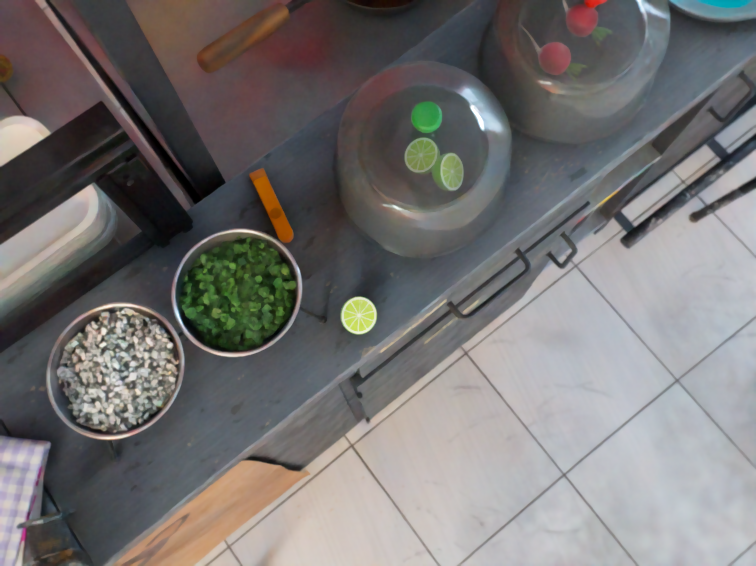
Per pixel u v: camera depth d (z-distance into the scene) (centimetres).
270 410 83.5
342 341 85.2
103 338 79.3
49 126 98.8
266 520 179.3
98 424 77.1
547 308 190.5
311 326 85.6
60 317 86.2
